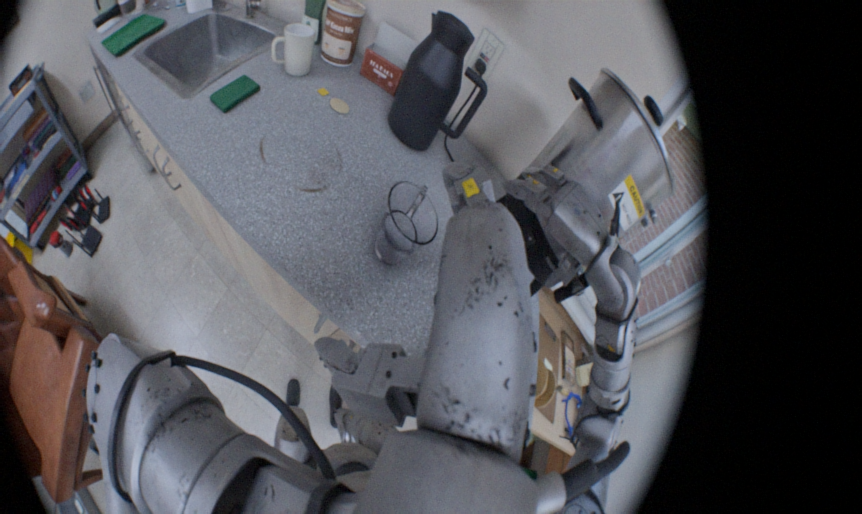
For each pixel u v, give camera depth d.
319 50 0.591
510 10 0.307
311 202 0.346
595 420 0.102
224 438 0.062
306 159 0.382
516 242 0.060
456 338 0.056
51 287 0.396
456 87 0.347
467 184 0.107
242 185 0.329
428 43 0.329
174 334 0.888
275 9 0.648
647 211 0.090
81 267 0.768
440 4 0.405
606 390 0.096
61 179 0.759
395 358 0.089
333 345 0.124
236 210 0.308
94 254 0.844
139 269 0.945
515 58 0.366
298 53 0.445
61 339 0.341
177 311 0.942
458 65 0.322
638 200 0.098
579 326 0.511
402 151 0.460
